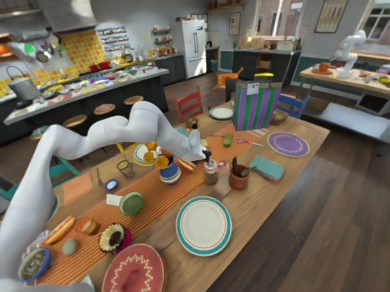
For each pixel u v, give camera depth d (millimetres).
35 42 2679
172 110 3201
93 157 2171
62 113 1959
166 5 3912
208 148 905
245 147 967
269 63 3703
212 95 3690
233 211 644
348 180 1460
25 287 265
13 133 2744
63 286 371
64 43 2997
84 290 426
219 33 4877
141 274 412
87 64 3491
